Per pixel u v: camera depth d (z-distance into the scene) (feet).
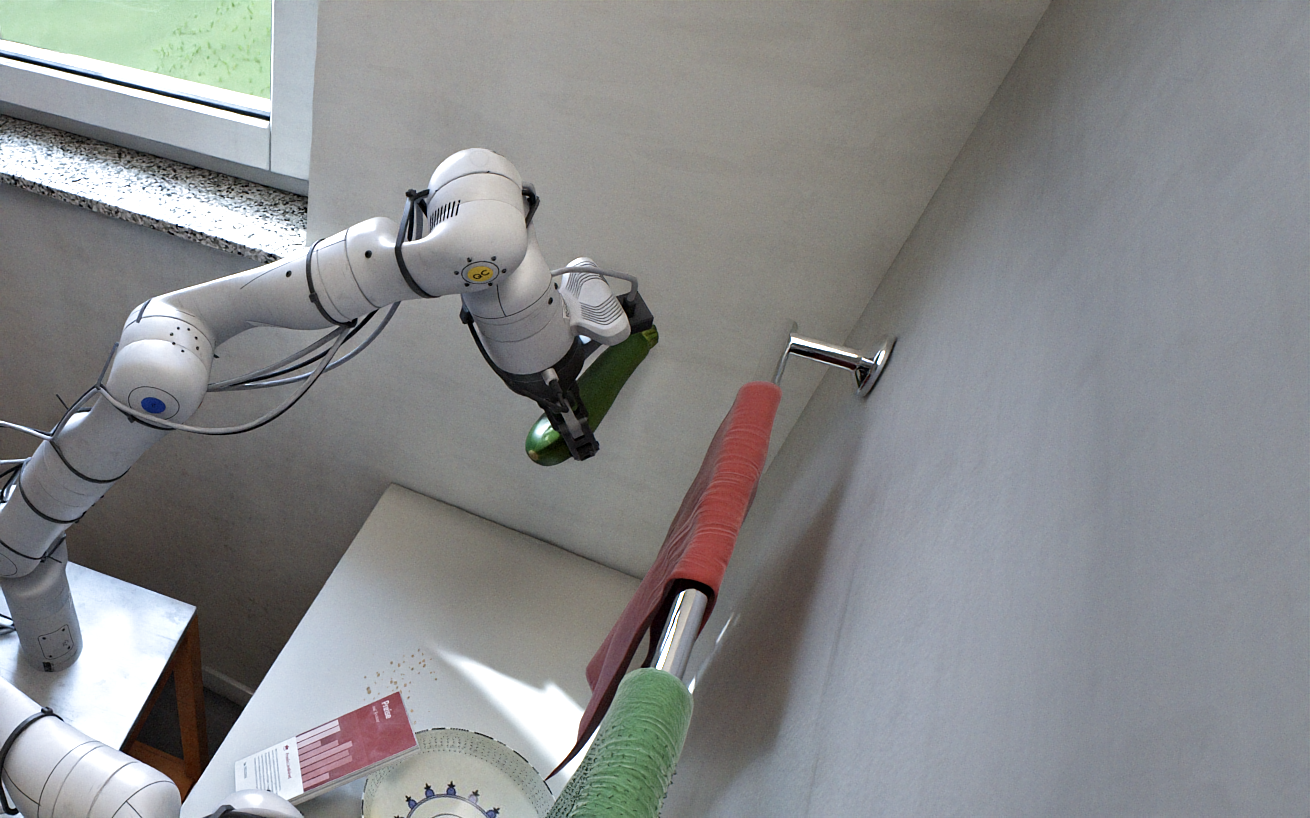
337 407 4.413
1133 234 1.182
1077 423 1.107
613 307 2.570
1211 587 0.749
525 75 2.947
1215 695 0.693
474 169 2.252
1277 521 0.708
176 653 4.763
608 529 4.010
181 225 4.026
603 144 2.959
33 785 1.979
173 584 6.463
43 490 3.416
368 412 4.324
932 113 2.455
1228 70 1.119
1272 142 0.950
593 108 2.903
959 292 1.874
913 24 2.356
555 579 4.102
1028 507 1.139
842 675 1.558
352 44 3.186
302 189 4.093
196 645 5.047
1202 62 1.203
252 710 3.768
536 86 2.952
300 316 2.565
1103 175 1.374
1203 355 0.905
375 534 4.323
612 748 1.660
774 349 2.317
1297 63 0.969
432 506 4.414
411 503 4.434
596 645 3.875
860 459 2.082
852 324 2.915
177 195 4.186
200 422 5.069
